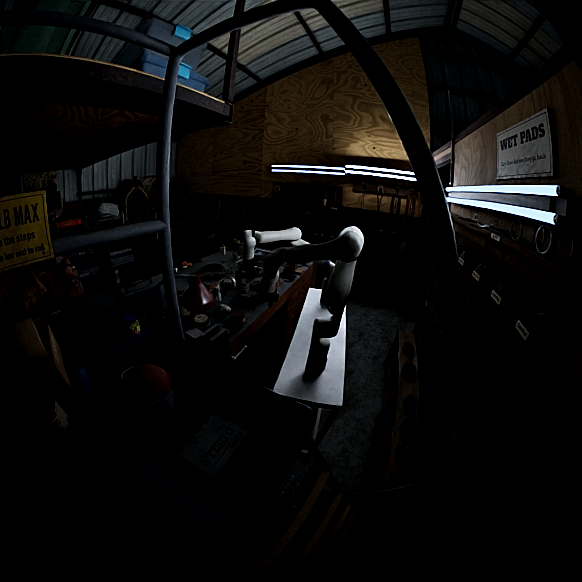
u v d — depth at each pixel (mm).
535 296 265
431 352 961
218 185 4099
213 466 166
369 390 1462
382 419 1014
